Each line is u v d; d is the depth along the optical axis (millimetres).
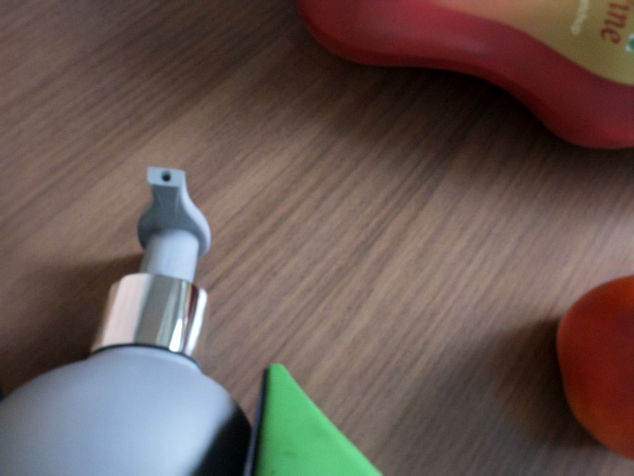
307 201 172
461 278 172
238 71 187
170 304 121
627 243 189
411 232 175
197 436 92
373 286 165
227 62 187
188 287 127
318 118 185
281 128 181
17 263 149
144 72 180
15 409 90
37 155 162
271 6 200
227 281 158
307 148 180
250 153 175
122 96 175
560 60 160
